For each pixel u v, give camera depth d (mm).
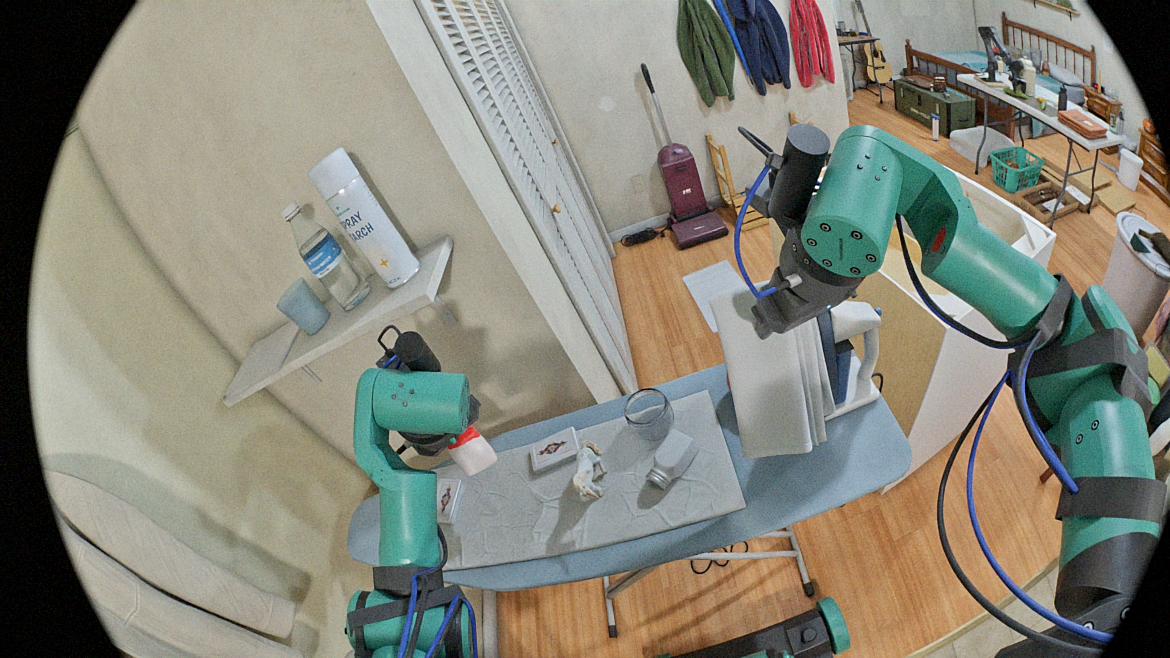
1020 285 217
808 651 873
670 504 678
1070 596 102
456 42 857
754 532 597
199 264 595
